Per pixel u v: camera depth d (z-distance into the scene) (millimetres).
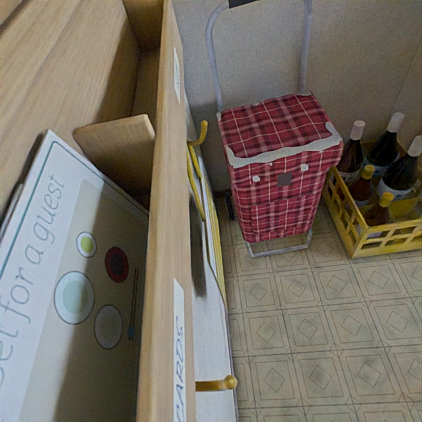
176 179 211
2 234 118
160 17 384
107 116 261
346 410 885
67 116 193
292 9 794
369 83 986
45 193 143
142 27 393
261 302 1130
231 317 1121
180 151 249
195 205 782
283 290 1139
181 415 130
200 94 999
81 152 204
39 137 161
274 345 1032
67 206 153
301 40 863
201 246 767
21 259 121
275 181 860
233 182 816
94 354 138
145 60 404
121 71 321
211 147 1203
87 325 140
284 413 913
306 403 916
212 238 549
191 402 151
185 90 984
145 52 420
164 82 237
